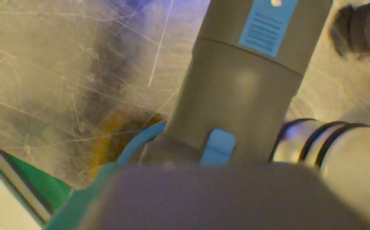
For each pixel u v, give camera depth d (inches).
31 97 10.09
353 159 11.48
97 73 10.80
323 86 14.55
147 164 5.64
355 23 14.61
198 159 5.58
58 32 10.27
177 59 11.84
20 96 9.97
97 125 10.90
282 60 5.63
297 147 12.44
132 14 11.12
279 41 5.58
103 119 10.96
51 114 10.33
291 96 5.93
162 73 11.65
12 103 9.90
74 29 10.44
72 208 4.58
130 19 11.11
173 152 5.60
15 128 9.97
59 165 10.52
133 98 11.31
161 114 11.73
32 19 9.97
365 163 11.70
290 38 5.61
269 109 5.70
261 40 5.58
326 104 14.68
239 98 5.62
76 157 10.70
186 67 11.99
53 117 10.36
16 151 10.02
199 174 1.98
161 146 5.65
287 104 5.91
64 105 10.47
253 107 5.63
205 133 5.68
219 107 5.65
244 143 5.68
